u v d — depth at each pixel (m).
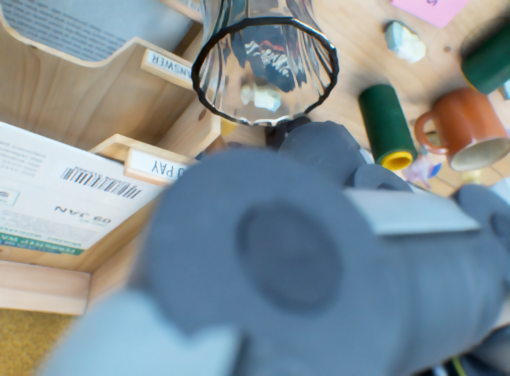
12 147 0.197
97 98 0.301
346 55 0.402
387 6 0.346
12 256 0.388
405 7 0.336
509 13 0.352
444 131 0.452
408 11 0.340
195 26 0.347
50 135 0.342
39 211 0.275
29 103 0.299
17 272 0.402
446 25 0.367
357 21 0.361
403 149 0.391
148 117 0.328
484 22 0.363
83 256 0.395
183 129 0.310
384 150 0.399
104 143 0.213
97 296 0.405
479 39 0.384
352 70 0.424
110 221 0.299
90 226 0.307
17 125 0.324
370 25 0.366
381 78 0.437
